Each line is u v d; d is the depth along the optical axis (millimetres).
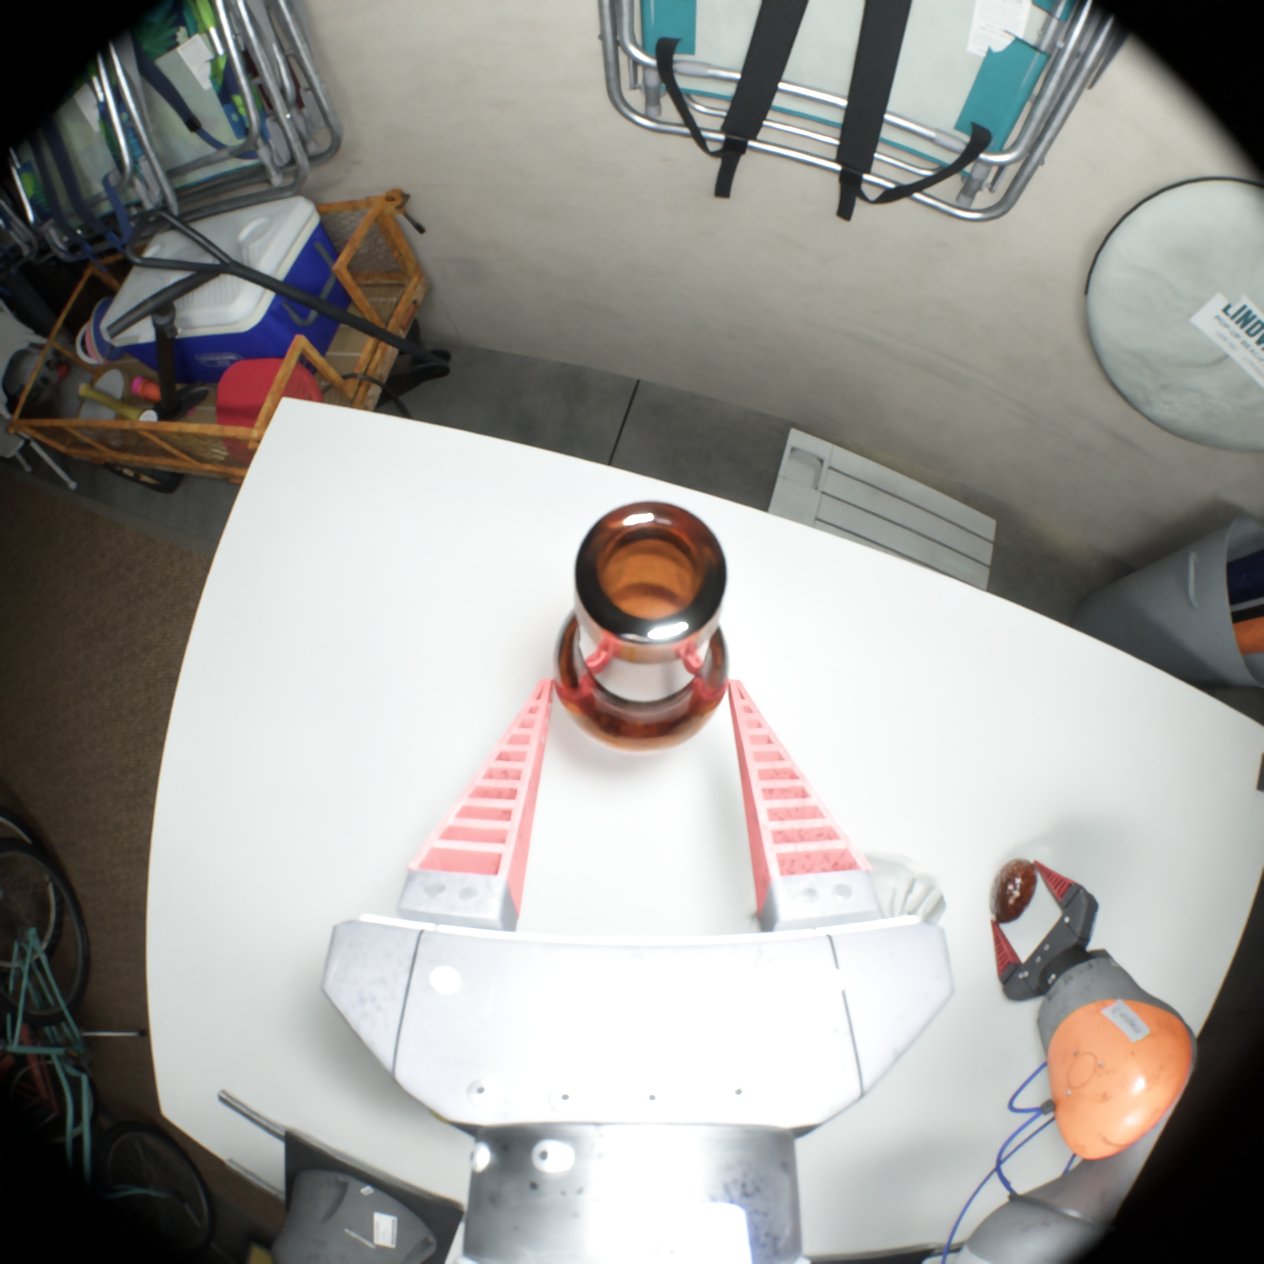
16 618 1416
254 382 922
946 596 610
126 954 1222
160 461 1045
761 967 103
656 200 797
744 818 585
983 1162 479
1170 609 863
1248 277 302
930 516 1296
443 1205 486
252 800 604
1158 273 427
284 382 787
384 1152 524
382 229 912
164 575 1395
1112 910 538
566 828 590
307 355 831
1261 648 649
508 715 609
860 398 1184
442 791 600
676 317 1120
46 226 483
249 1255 761
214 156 520
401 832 594
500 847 137
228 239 769
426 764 604
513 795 159
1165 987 502
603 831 589
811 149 597
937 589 612
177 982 565
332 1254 327
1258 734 552
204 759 613
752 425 1390
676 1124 65
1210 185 243
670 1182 56
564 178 785
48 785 1314
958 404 1052
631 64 488
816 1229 479
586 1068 85
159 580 1394
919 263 736
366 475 655
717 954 106
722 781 592
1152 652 945
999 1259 147
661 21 405
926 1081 520
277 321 860
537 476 646
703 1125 65
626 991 100
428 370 1128
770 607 616
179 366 969
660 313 1121
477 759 604
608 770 598
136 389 1055
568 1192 55
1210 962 495
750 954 106
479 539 638
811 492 1290
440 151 745
